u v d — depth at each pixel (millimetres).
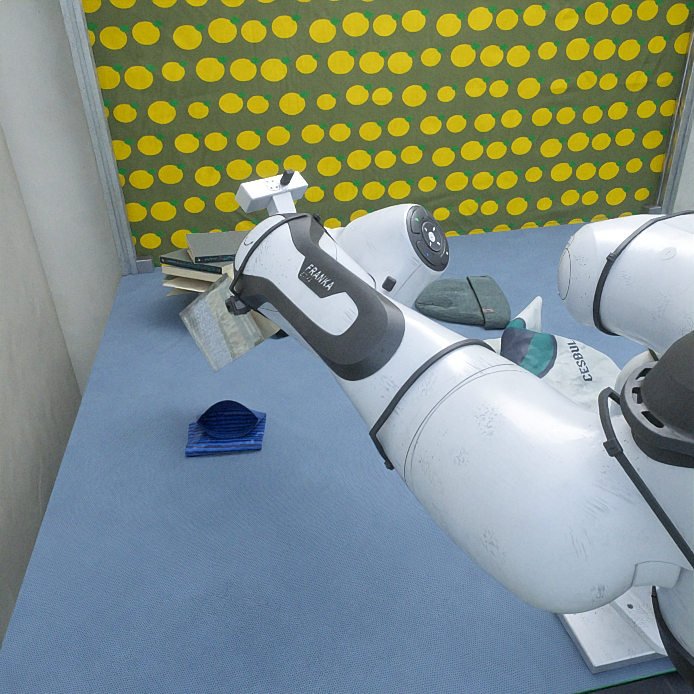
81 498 834
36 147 1487
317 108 1512
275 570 713
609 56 1597
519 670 593
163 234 1582
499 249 1638
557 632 628
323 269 460
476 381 353
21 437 1342
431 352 382
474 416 331
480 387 347
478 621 643
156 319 1332
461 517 318
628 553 281
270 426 965
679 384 259
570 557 277
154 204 1542
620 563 282
